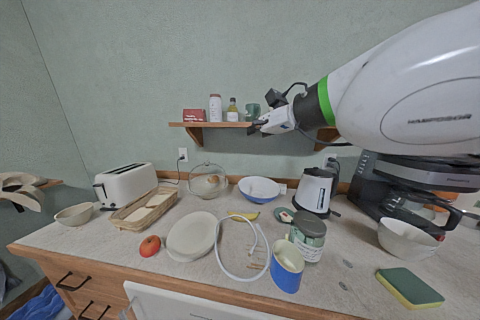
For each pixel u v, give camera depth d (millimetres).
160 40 674
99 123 898
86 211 480
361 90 90
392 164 460
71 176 973
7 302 730
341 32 550
